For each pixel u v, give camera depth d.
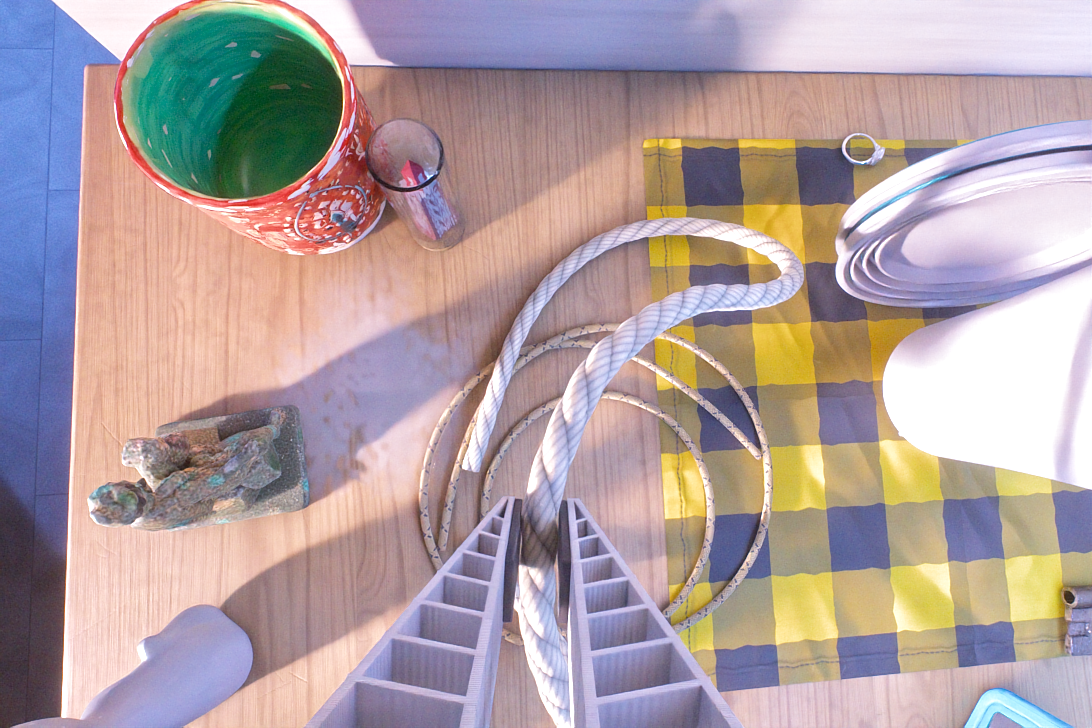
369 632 0.281
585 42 0.300
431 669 0.083
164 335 0.285
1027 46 0.321
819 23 0.293
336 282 0.296
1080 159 0.200
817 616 0.303
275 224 0.230
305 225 0.239
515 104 0.314
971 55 0.327
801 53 0.318
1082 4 0.289
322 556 0.282
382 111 0.307
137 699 0.218
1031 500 0.321
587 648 0.084
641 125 0.320
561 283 0.301
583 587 0.102
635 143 0.319
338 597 0.281
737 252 0.318
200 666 0.240
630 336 0.157
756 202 0.322
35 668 1.065
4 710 1.054
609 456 0.301
